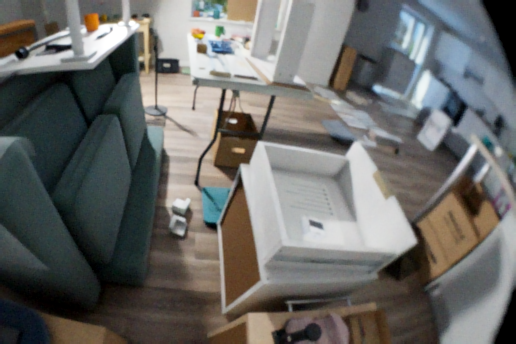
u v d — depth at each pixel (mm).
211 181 1473
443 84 2263
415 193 1338
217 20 2626
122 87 1130
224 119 1743
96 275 921
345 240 509
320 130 1981
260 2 890
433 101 2643
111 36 927
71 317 884
